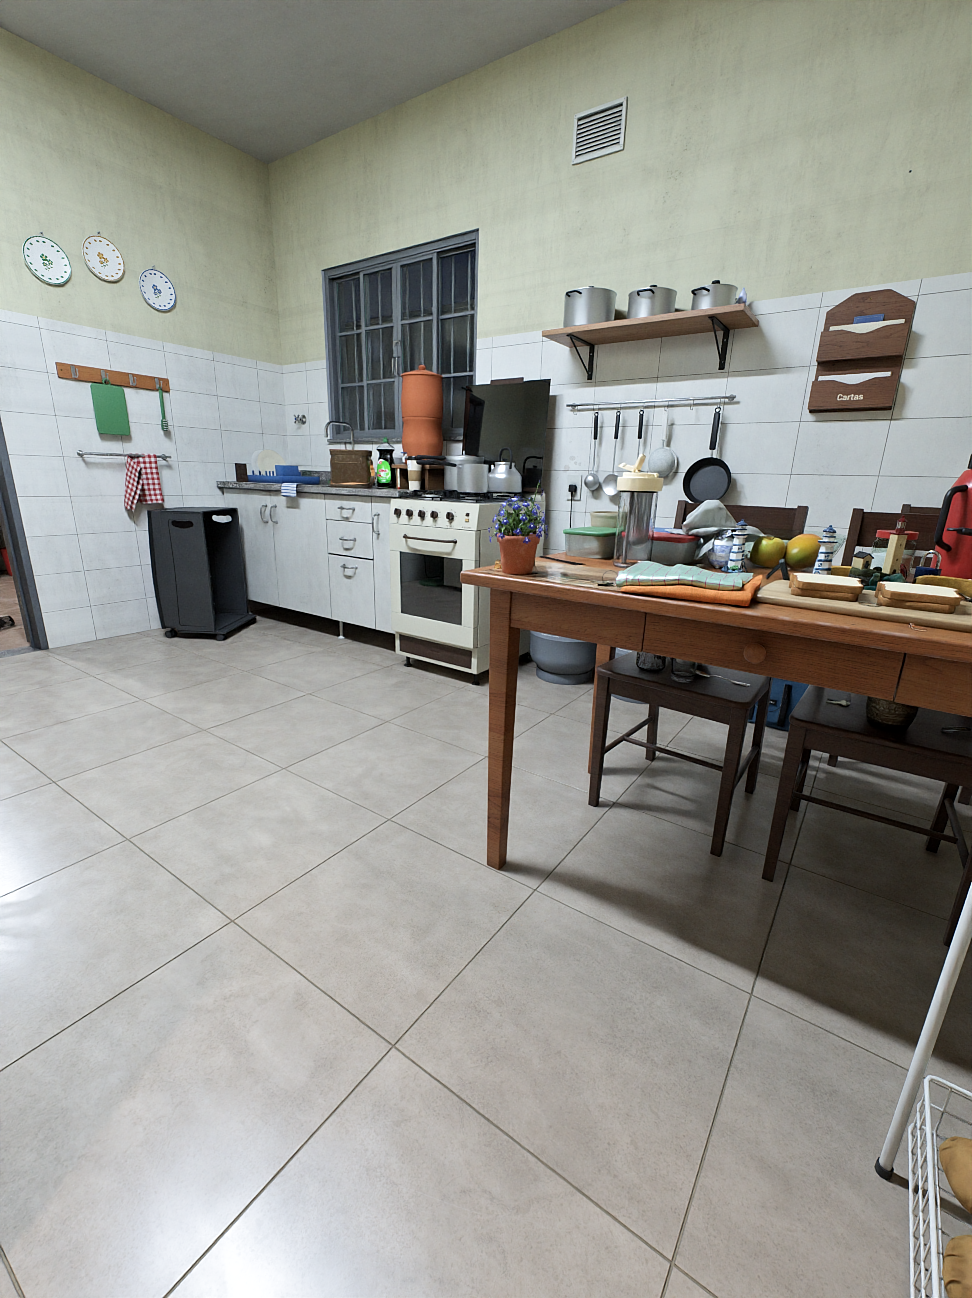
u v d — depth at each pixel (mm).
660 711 2471
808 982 1141
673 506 2602
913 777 1965
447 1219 761
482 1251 731
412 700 2516
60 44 2584
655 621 1052
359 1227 751
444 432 3269
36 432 2860
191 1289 690
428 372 2889
